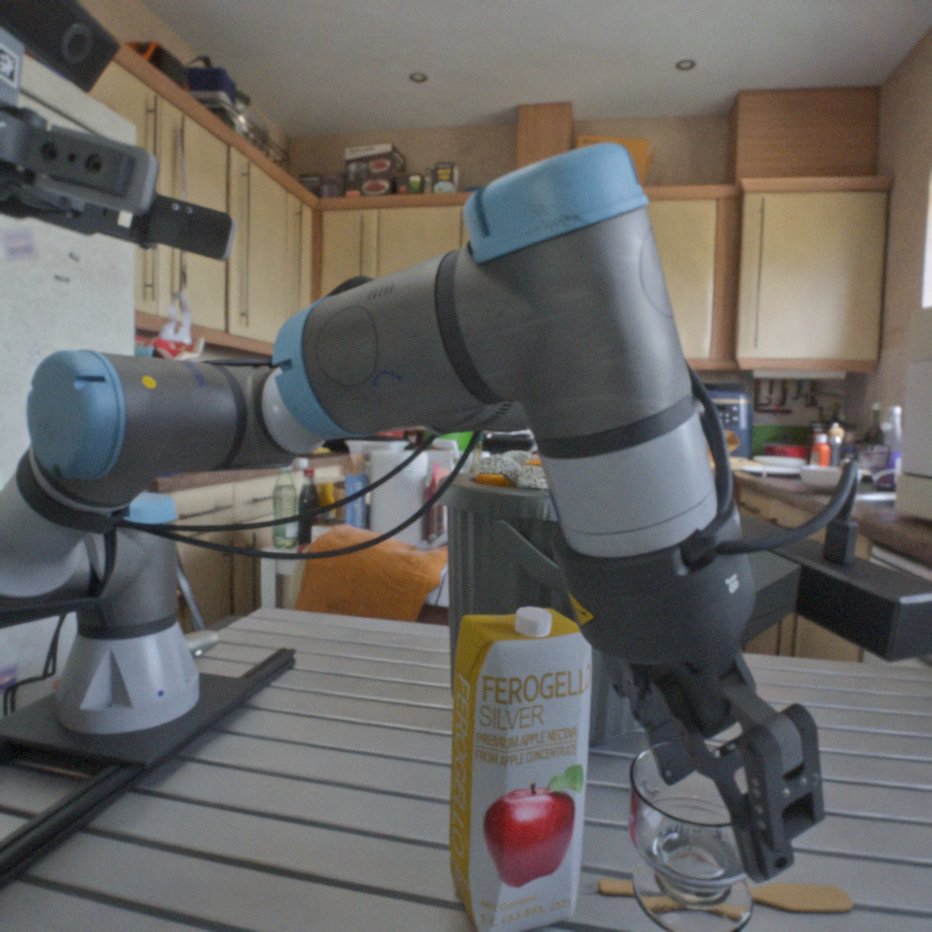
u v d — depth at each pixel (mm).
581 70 2758
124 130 1439
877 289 2665
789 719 220
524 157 3098
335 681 761
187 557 1838
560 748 375
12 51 256
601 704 598
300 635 920
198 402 395
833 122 2788
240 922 386
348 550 468
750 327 2774
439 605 1235
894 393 2539
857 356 2702
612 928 394
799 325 2735
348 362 252
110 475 372
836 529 269
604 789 549
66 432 348
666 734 330
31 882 417
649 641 239
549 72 2785
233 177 2433
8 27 249
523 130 3089
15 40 257
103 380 354
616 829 503
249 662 813
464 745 383
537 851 376
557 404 223
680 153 3145
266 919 390
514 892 373
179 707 600
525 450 3026
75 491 388
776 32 2409
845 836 485
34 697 1270
